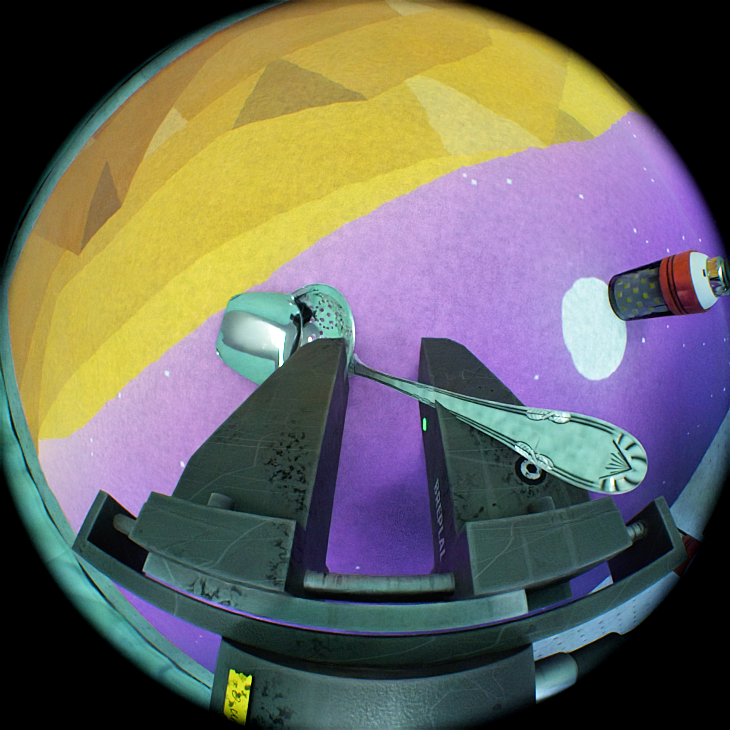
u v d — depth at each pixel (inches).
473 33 4.26
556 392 4.88
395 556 5.27
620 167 4.31
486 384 3.07
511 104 4.58
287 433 2.58
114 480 5.57
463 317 4.98
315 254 4.99
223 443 2.47
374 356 5.12
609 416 4.76
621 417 4.75
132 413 5.40
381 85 4.67
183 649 6.18
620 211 4.54
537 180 4.64
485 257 4.81
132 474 5.49
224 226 5.08
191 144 5.12
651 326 4.66
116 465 5.52
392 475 5.18
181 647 6.16
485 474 2.11
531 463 2.12
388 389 5.13
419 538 5.22
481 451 2.31
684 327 4.49
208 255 5.17
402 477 5.17
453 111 4.71
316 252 4.98
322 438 2.52
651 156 4.18
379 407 5.15
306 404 2.91
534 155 4.57
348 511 5.25
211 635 5.84
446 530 2.01
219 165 5.06
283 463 2.29
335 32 4.65
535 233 4.73
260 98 4.95
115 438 5.48
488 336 4.96
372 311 5.05
